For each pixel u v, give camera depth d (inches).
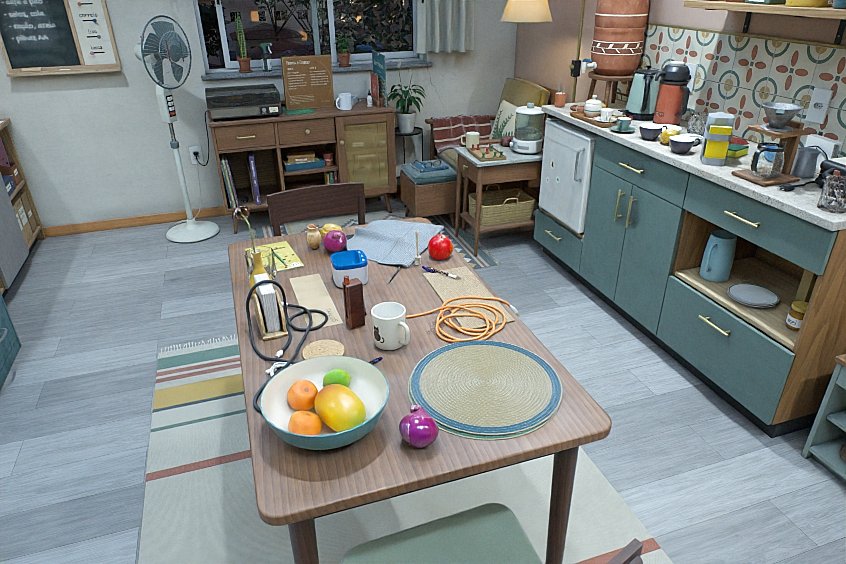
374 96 157.04
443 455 43.82
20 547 71.73
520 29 168.34
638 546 34.47
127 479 81.11
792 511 75.24
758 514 74.89
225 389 97.94
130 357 106.56
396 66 163.09
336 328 59.34
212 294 126.80
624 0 111.51
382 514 75.30
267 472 42.52
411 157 177.63
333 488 41.16
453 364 53.19
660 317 102.22
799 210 72.96
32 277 134.68
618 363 103.44
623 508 75.74
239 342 57.36
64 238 154.03
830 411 79.61
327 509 40.19
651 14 118.13
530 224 143.09
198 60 148.00
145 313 120.10
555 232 131.64
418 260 71.46
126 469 82.73
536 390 49.88
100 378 101.18
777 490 78.25
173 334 113.11
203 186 162.00
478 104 176.95
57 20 134.99
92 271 137.04
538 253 143.09
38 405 95.08
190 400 95.54
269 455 44.00
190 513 75.75
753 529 72.92
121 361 105.50
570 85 149.13
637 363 103.38
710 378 93.12
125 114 148.15
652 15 117.91
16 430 89.97
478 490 78.57
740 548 70.58
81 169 150.50
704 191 88.02
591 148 113.76
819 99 87.18
